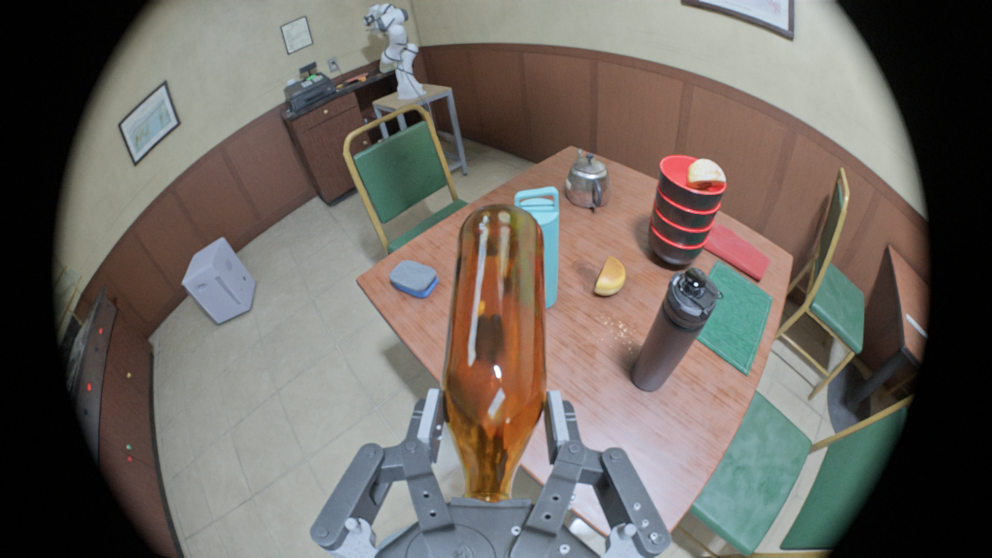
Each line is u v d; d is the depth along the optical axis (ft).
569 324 2.092
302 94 6.000
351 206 8.176
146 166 4.273
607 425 1.597
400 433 4.007
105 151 2.766
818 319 2.630
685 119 4.471
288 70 6.313
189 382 4.706
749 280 2.064
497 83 7.425
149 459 2.674
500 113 8.096
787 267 2.060
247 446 3.801
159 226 5.332
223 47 4.437
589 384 1.787
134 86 2.732
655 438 1.481
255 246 7.799
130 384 3.359
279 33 5.419
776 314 1.799
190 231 6.283
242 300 5.768
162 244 5.601
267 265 7.047
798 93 2.419
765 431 1.925
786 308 4.221
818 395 2.928
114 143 2.962
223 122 5.717
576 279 2.342
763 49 2.476
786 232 3.873
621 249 2.486
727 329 1.820
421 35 8.176
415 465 0.387
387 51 5.701
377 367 4.778
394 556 0.252
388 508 3.250
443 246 2.778
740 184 4.282
